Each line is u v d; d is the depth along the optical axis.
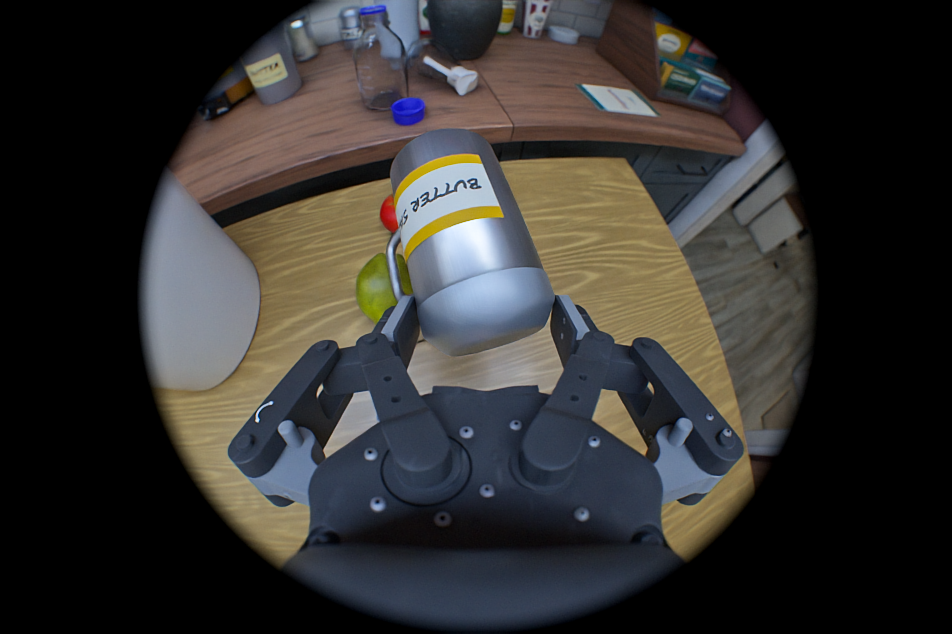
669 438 0.062
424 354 0.304
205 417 0.242
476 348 0.126
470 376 0.299
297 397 0.071
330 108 0.417
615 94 0.511
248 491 0.219
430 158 0.130
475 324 0.112
